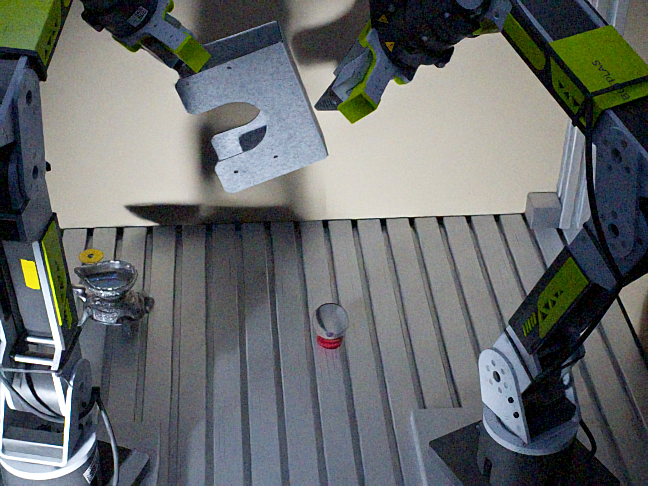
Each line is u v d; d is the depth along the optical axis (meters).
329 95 1.103
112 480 1.182
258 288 1.486
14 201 0.926
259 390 1.336
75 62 1.440
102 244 1.556
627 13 1.417
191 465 1.243
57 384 1.073
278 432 1.285
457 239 1.578
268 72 1.176
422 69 1.484
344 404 1.320
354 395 1.333
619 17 1.419
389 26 1.090
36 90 0.923
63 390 1.081
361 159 1.556
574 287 0.990
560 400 1.157
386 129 1.532
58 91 1.462
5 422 1.108
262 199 1.581
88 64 1.443
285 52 1.165
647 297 1.382
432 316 1.466
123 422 1.292
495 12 0.977
